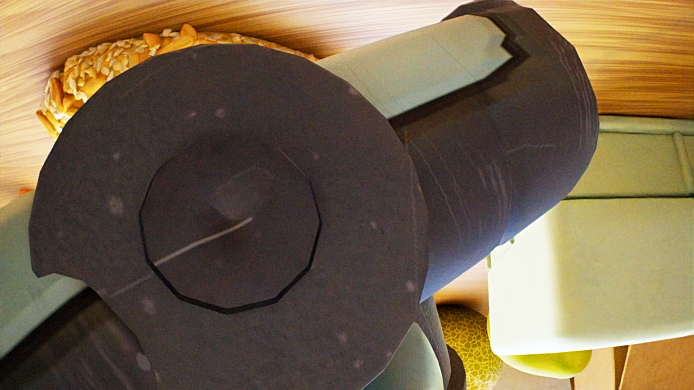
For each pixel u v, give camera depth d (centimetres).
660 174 11.0
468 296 46.0
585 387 44.7
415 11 8.7
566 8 8.1
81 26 8.7
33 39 8.8
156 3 8.3
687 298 9.4
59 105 9.5
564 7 8.0
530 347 12.7
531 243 12.7
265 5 8.6
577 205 10.8
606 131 11.8
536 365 35.3
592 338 9.6
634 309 9.6
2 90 10.7
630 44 8.7
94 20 8.6
